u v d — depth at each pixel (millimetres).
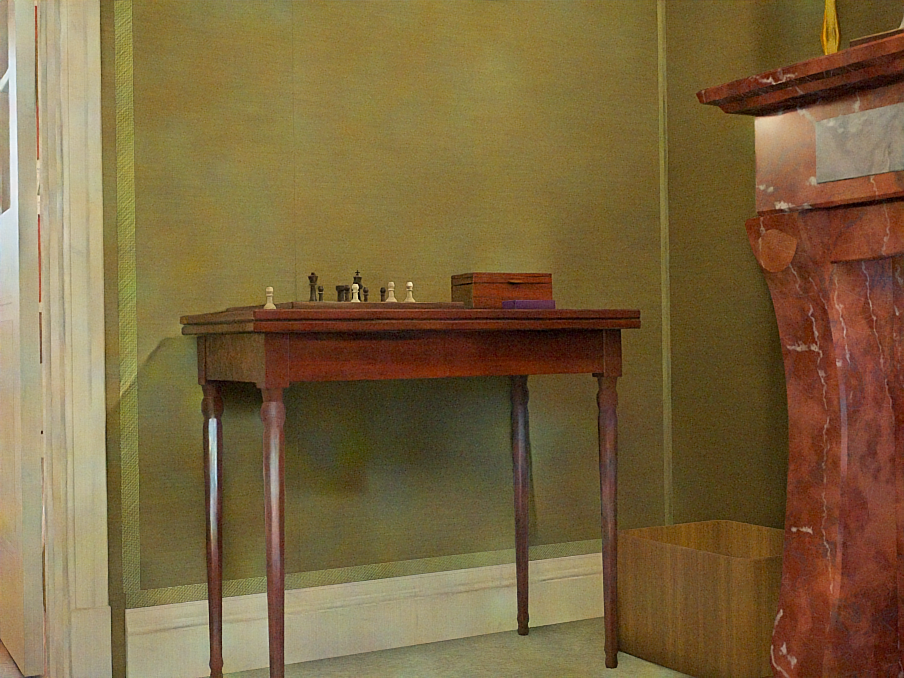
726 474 2982
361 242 2745
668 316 3162
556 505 2999
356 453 2735
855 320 1926
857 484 1926
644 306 3138
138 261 2497
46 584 2495
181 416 2539
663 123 3173
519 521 2852
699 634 2458
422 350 2331
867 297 1940
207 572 2491
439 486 2838
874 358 1947
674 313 3144
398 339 2306
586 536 3042
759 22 2864
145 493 2501
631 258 3118
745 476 2924
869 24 2075
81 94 2432
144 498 2500
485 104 2908
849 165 1807
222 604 2568
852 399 1922
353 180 2736
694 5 3062
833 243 1888
